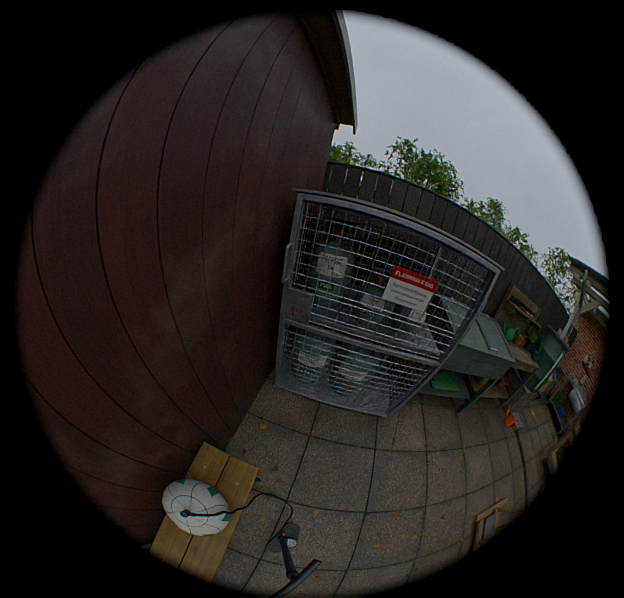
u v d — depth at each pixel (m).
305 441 0.902
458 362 0.842
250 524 0.324
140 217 0.161
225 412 0.661
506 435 0.642
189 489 0.185
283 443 0.864
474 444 0.734
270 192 0.528
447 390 1.120
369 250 1.330
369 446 0.898
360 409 1.116
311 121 0.512
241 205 0.416
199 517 0.113
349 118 0.796
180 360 0.352
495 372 0.773
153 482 0.156
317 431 0.980
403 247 1.233
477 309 0.552
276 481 0.624
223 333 0.541
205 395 0.487
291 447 0.849
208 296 0.419
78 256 0.069
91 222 0.075
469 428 0.910
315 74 0.267
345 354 1.055
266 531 0.302
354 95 0.479
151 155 0.116
